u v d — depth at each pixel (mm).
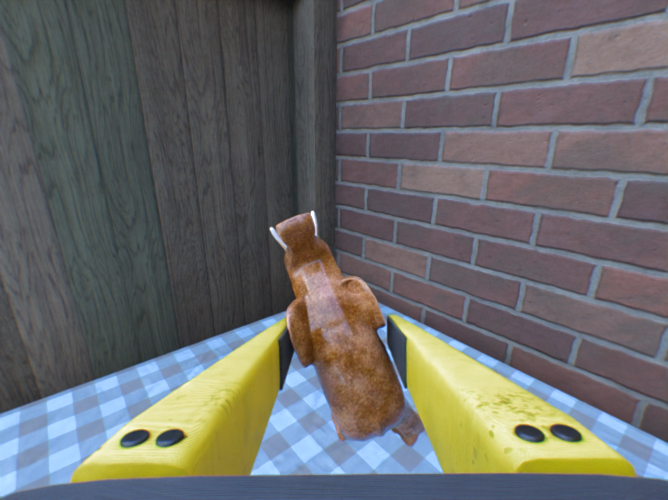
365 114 915
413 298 927
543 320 690
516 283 714
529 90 623
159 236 832
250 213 987
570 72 574
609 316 606
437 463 489
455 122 738
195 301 937
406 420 164
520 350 738
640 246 554
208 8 784
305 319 153
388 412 146
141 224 797
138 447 56
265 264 1068
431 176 808
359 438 148
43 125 640
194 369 683
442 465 86
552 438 56
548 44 588
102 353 807
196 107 816
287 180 1048
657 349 566
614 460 51
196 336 964
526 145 646
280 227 148
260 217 1014
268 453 502
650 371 579
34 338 710
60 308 730
